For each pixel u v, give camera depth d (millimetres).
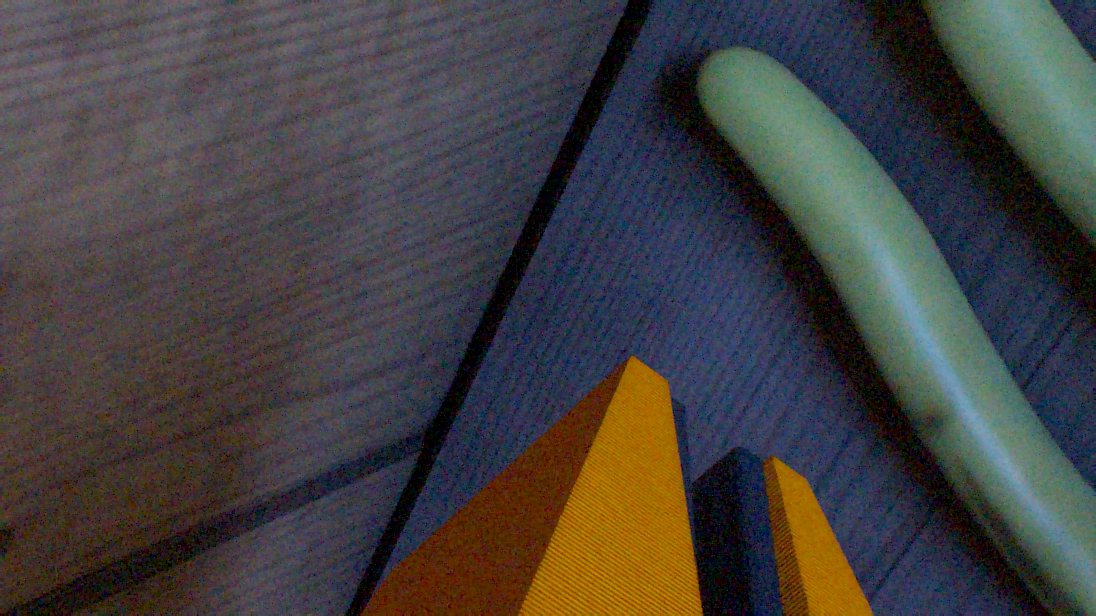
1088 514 279
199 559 355
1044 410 290
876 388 308
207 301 296
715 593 96
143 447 313
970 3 259
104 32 236
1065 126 255
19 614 326
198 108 260
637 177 326
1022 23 257
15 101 233
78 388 287
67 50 233
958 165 286
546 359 352
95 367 286
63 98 239
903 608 318
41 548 312
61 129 242
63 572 323
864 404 310
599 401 99
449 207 332
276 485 359
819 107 289
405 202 320
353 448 373
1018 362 290
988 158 283
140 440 311
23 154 240
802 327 314
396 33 283
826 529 103
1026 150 259
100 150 251
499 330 358
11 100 232
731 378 326
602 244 335
